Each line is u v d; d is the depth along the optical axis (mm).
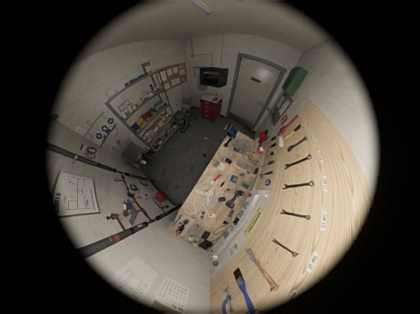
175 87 1527
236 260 168
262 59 548
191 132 2258
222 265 181
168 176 1691
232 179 872
